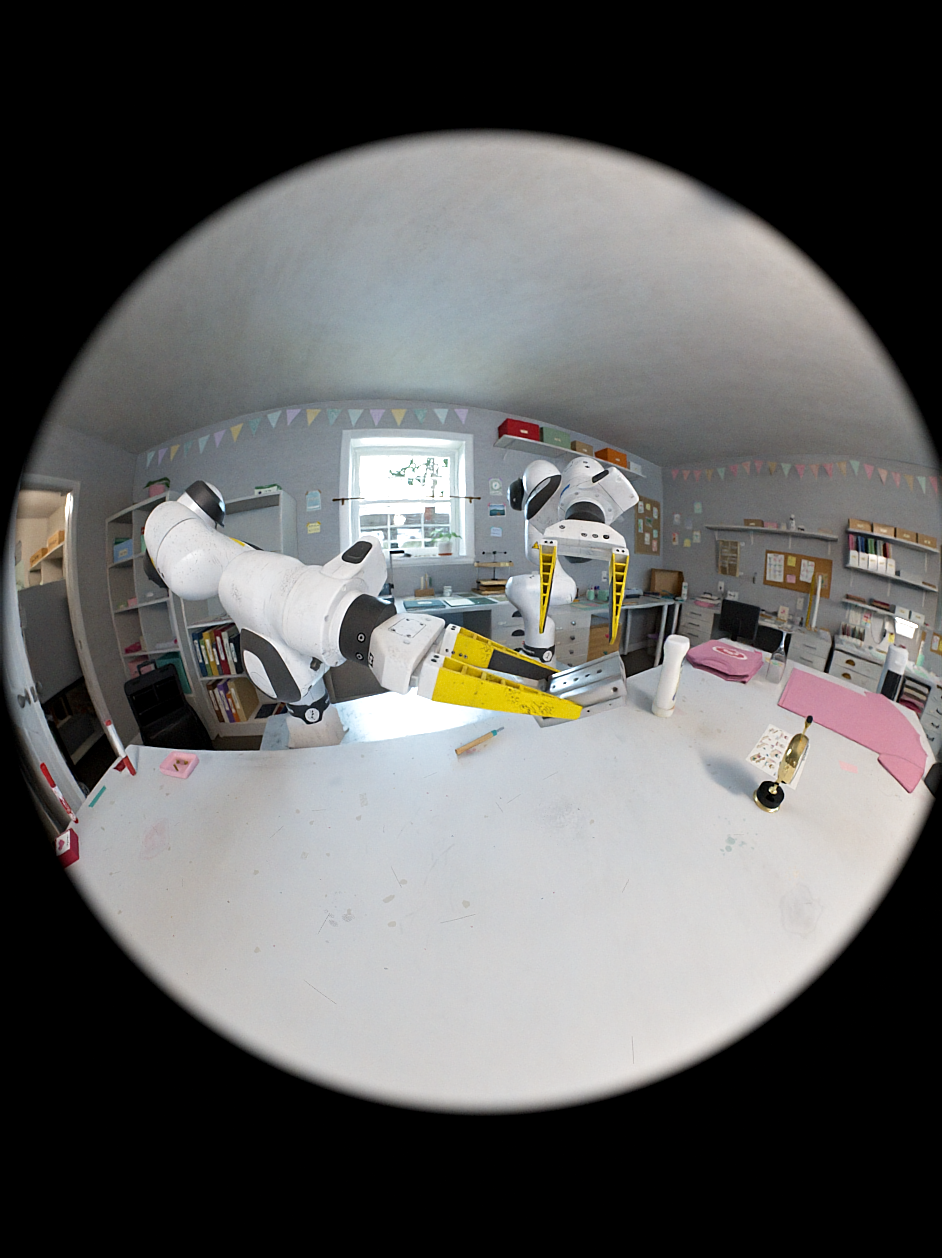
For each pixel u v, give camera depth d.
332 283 0.422
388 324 0.799
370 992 0.078
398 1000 0.076
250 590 0.195
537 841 0.292
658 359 0.909
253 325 0.450
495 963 0.129
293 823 0.277
